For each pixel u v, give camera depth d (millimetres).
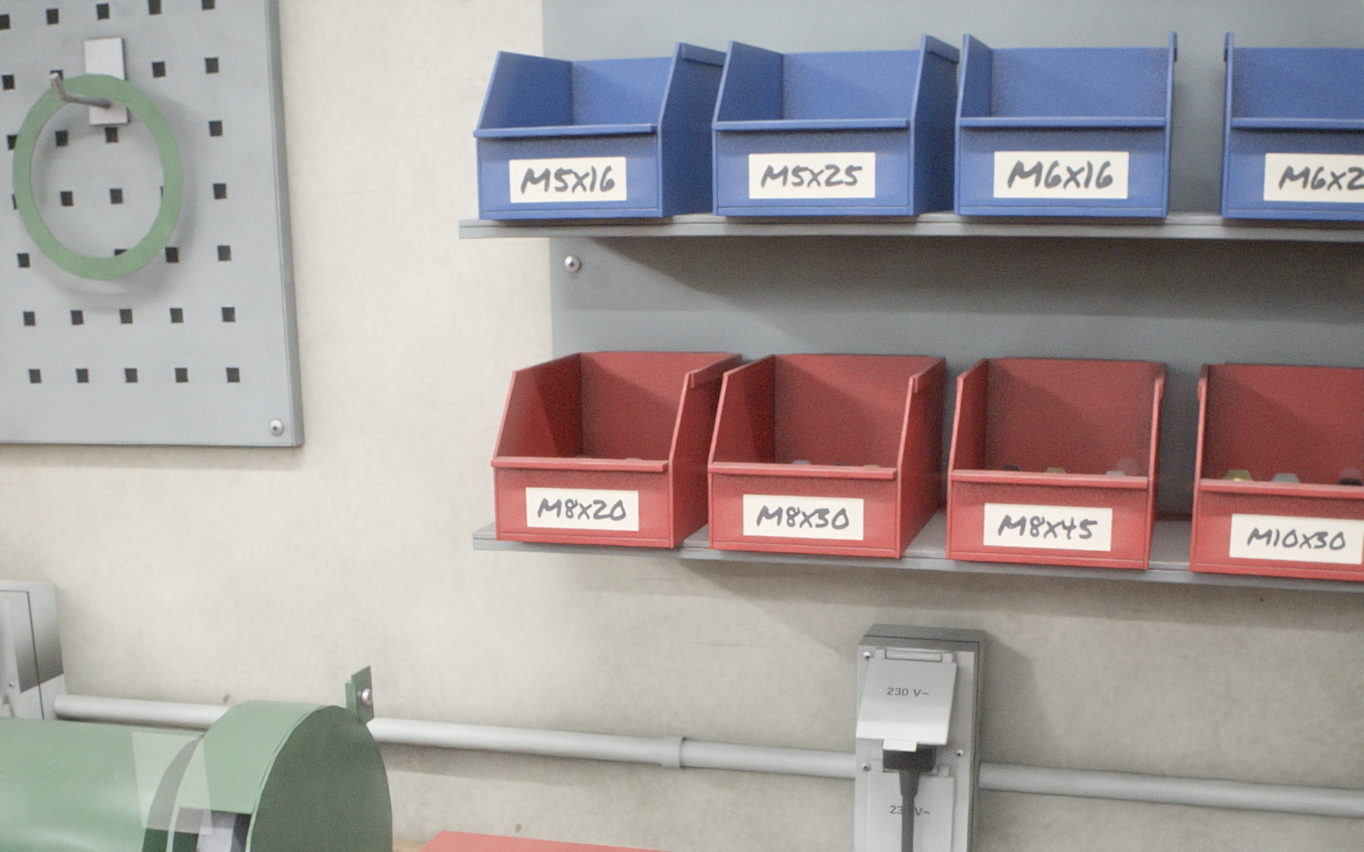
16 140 1120
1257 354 944
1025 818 1064
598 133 847
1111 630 1015
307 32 1043
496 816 1168
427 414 1096
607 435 1045
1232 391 938
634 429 1039
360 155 1057
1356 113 878
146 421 1139
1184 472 974
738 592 1073
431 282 1069
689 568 1077
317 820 962
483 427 1088
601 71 981
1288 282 928
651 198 858
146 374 1129
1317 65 877
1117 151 791
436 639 1141
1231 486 814
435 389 1089
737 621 1079
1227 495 824
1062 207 805
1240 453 946
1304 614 980
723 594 1076
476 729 1135
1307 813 999
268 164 1061
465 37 1017
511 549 957
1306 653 986
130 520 1181
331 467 1126
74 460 1179
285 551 1154
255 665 1186
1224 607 992
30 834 952
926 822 1022
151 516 1175
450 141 1039
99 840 939
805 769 1075
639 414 1035
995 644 1037
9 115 1101
